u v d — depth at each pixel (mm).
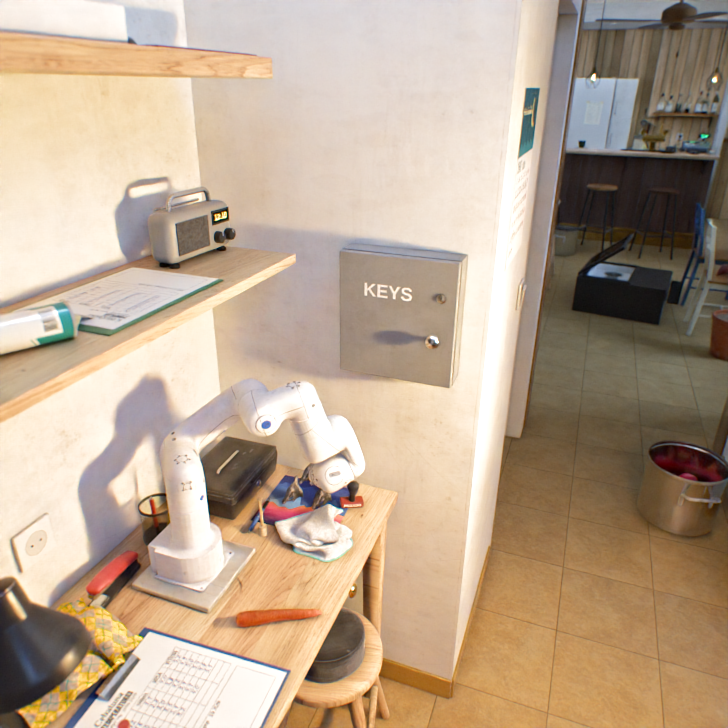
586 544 2572
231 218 1532
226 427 1368
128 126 1265
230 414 1347
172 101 1380
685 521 2586
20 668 709
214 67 1083
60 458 1232
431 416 1548
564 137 2808
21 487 1152
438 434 1561
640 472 3062
